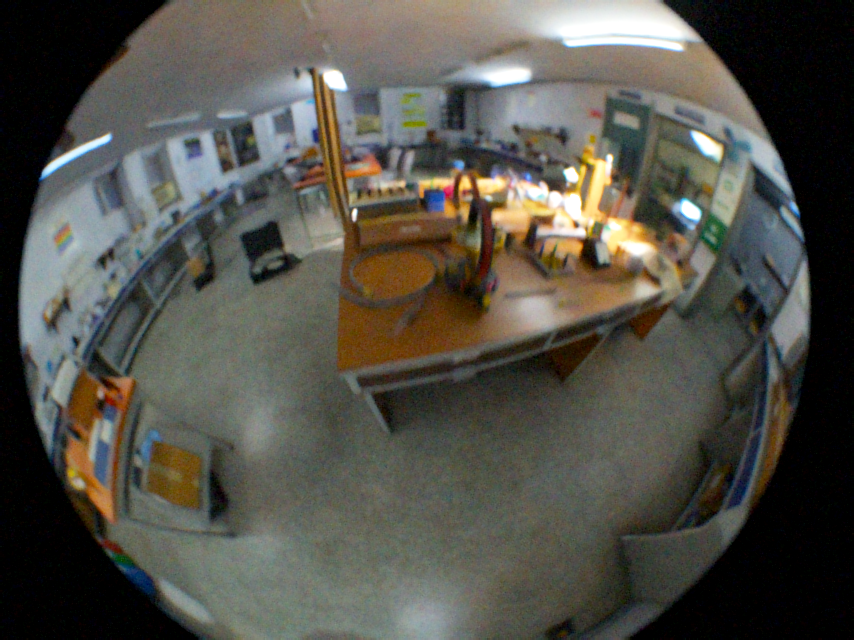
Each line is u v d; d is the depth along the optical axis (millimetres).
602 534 463
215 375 1239
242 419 1035
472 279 514
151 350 1348
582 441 885
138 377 1085
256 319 1643
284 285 1952
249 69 1083
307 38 910
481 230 390
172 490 363
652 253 618
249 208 4414
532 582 389
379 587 453
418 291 563
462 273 550
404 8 670
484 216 387
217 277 2198
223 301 1845
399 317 519
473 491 806
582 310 509
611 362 1205
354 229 675
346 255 726
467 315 516
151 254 1565
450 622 281
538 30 715
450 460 928
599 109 1606
